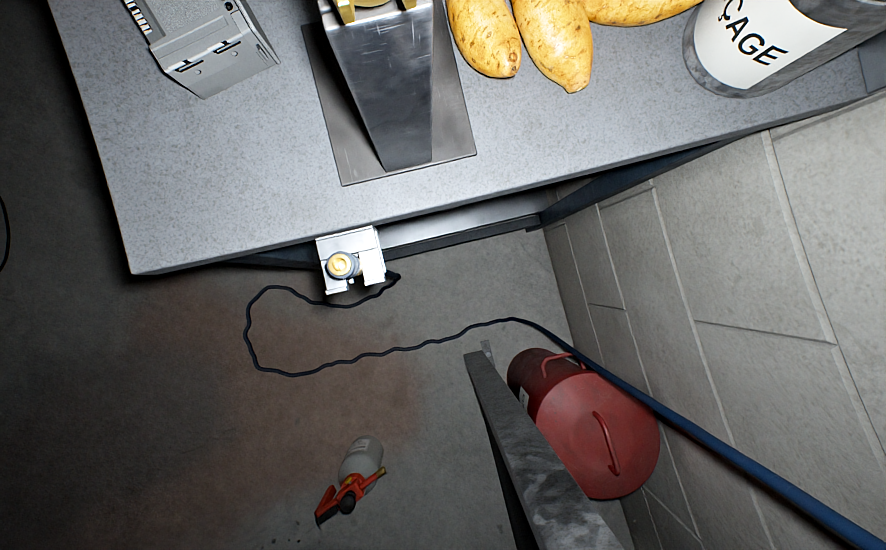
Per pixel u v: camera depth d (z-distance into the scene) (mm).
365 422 1234
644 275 742
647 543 1106
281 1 361
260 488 1228
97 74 359
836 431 477
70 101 1275
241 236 353
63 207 1262
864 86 356
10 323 1250
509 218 1057
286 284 1252
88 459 1234
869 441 448
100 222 1261
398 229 1056
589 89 357
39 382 1243
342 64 178
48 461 1234
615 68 358
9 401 1241
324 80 353
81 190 1264
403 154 312
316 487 1227
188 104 358
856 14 265
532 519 415
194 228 354
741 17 302
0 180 1266
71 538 1226
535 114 357
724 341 591
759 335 532
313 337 1245
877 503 465
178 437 1235
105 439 1236
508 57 305
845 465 481
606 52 359
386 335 1244
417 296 1249
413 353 1242
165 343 1246
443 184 355
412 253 1069
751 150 476
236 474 1230
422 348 1242
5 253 1251
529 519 443
